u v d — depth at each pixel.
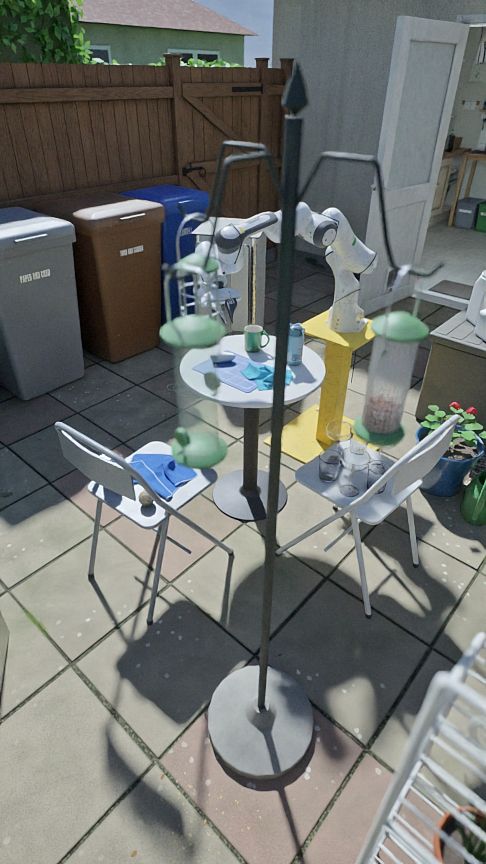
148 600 1.990
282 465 2.678
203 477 1.900
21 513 2.370
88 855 1.339
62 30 6.079
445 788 1.471
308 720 1.588
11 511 2.381
